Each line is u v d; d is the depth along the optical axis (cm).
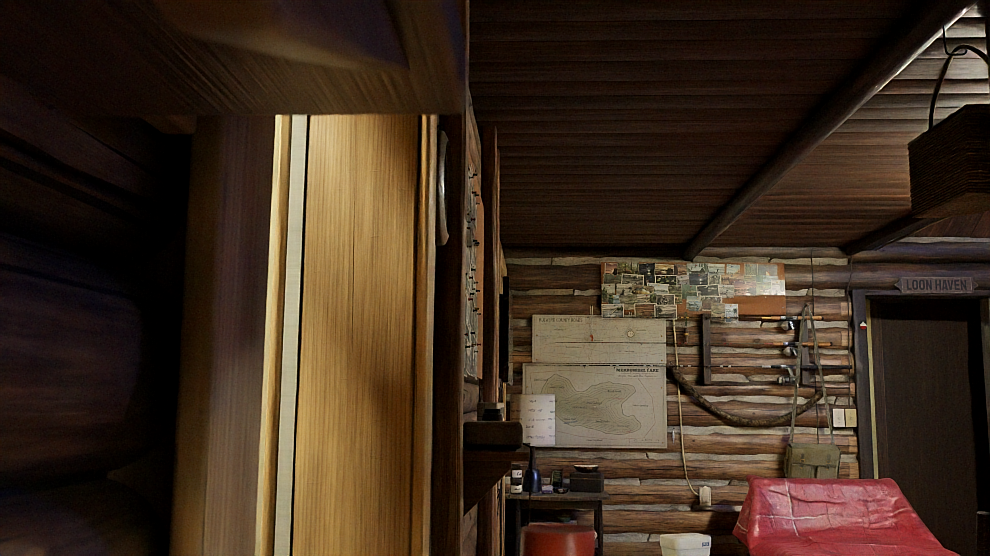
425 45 22.6
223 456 52.4
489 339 343.4
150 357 51.2
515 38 270.4
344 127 157.2
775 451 604.1
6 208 42.8
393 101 26.8
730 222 492.3
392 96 26.4
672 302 616.4
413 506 147.9
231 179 53.6
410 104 27.1
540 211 513.9
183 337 51.1
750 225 548.7
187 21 11.7
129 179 50.3
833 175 427.3
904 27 248.6
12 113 38.7
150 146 52.9
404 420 149.5
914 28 243.3
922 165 238.1
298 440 149.7
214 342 51.2
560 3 246.4
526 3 246.6
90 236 50.4
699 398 604.3
